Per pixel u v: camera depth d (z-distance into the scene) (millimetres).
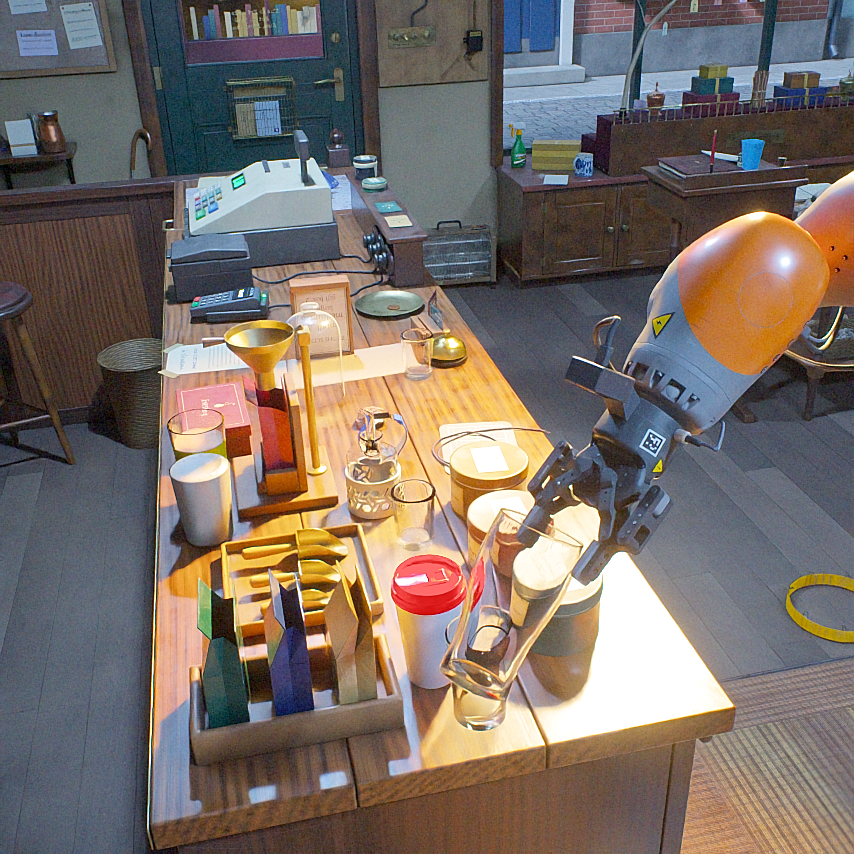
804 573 2853
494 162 5049
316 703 1159
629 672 1201
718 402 856
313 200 2554
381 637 1204
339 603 1121
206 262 2348
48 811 2178
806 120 4887
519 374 4110
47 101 4468
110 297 3637
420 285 2441
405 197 5051
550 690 1178
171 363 2065
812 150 4971
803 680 2460
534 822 1187
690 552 2961
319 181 2592
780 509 3152
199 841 1075
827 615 2685
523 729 1124
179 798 1051
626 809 1214
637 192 4853
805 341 928
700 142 4814
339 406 1864
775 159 4948
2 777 2269
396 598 1125
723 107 4800
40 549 3082
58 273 3555
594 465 881
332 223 2594
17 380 3703
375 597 1332
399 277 2422
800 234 853
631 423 855
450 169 5037
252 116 4672
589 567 834
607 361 840
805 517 3107
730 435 3593
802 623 2630
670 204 3303
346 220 2966
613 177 4780
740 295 838
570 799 1182
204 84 4623
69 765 2294
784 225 851
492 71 4835
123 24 4394
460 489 1485
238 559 1423
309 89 4739
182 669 1230
